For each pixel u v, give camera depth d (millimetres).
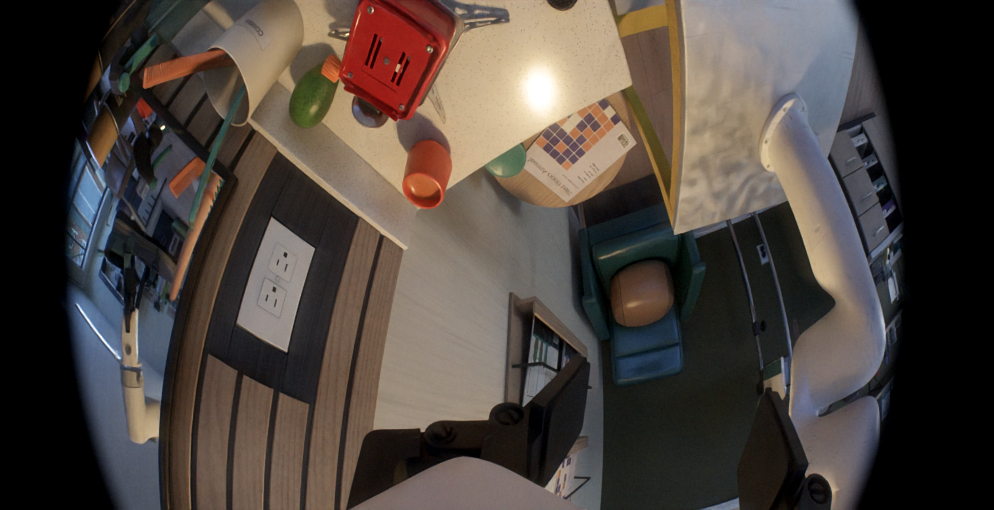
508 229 789
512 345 653
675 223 355
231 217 182
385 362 363
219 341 154
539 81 250
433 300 476
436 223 525
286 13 152
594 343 1521
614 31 188
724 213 304
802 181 109
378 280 356
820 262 85
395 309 401
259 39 128
